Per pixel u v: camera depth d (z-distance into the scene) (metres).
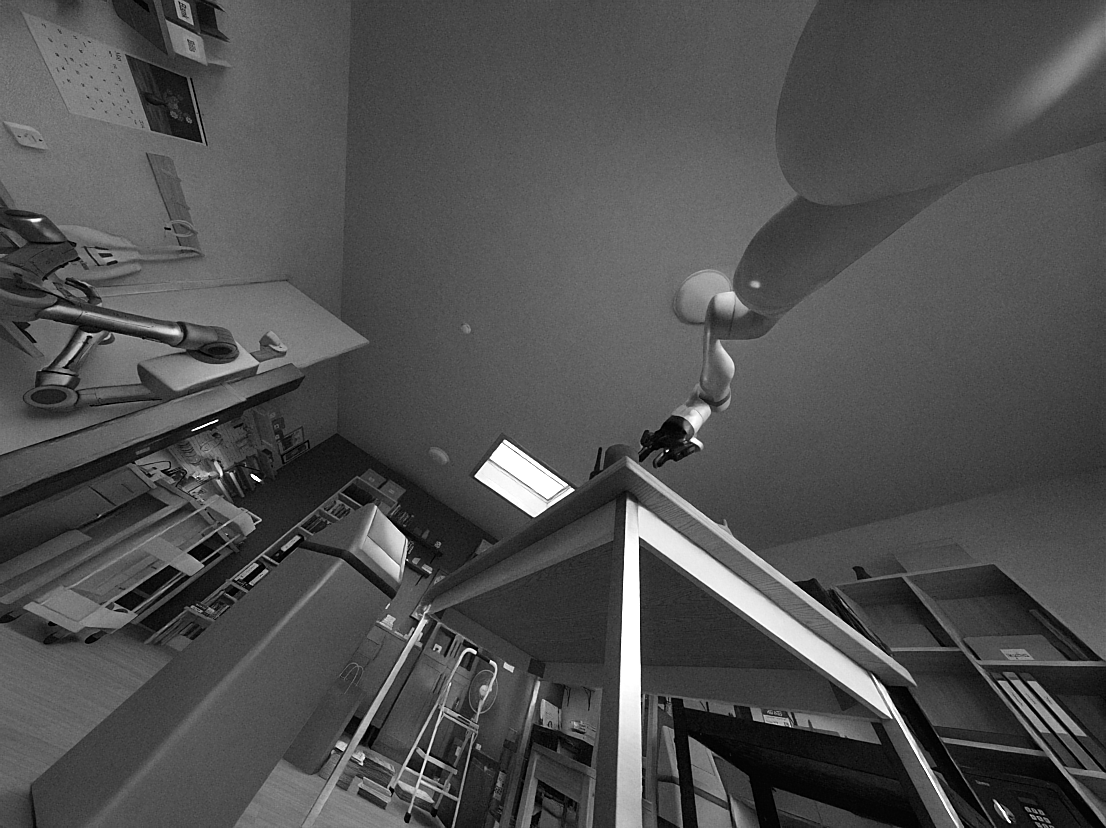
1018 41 0.058
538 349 2.405
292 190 1.848
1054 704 1.224
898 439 1.915
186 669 0.736
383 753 2.600
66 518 1.600
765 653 0.625
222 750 0.656
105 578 1.883
